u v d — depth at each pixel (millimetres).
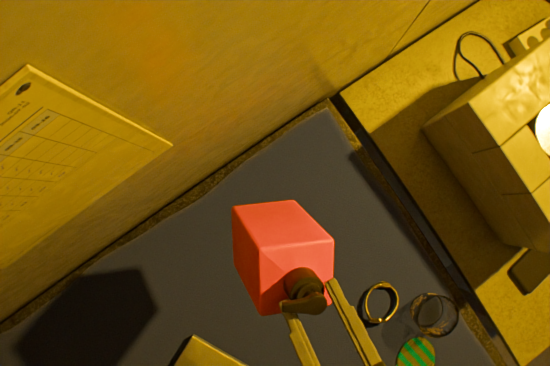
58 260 703
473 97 679
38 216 405
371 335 882
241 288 887
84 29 204
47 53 201
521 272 919
